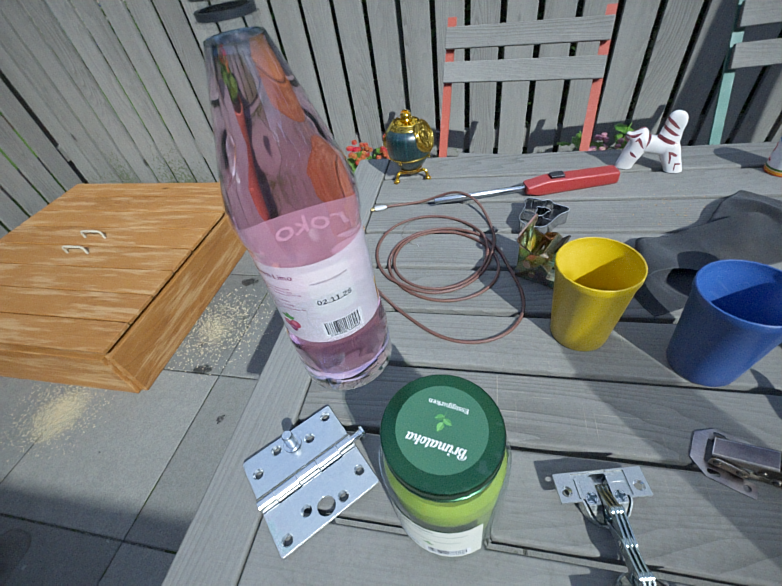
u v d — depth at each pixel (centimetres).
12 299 142.8
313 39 147.7
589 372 37.5
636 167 60.3
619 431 33.3
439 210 59.3
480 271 48.5
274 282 27.9
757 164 56.9
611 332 40.2
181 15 151.2
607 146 142.2
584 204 55.7
